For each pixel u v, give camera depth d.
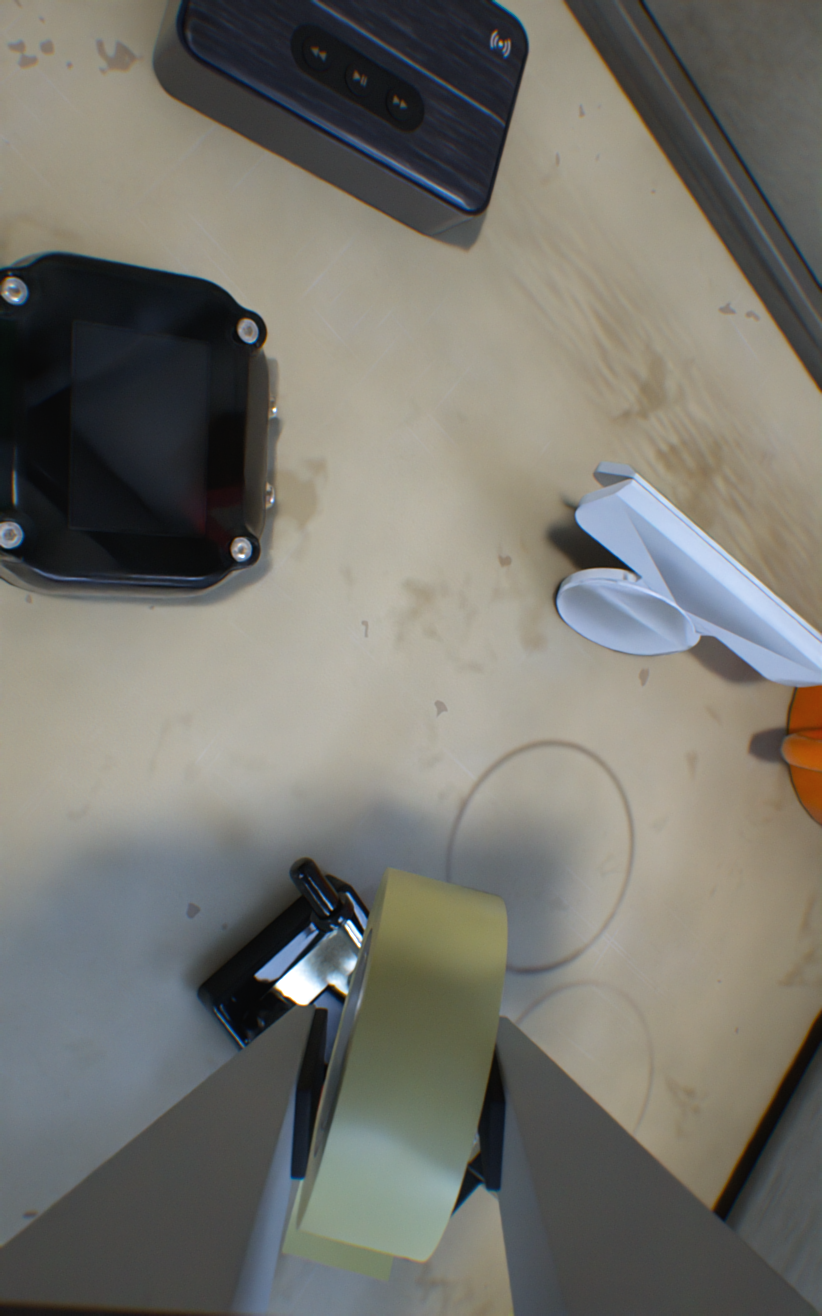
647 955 0.373
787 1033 0.412
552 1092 0.145
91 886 0.276
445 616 0.324
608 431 0.351
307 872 0.266
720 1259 0.104
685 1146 0.388
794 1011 0.413
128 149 0.270
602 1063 0.366
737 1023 0.398
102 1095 0.281
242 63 0.260
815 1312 0.095
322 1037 0.167
